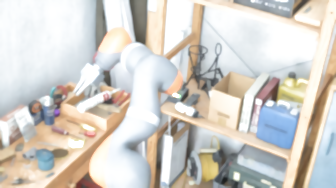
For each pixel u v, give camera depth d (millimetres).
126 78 3377
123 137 2085
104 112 3066
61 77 3278
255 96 2861
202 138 3730
